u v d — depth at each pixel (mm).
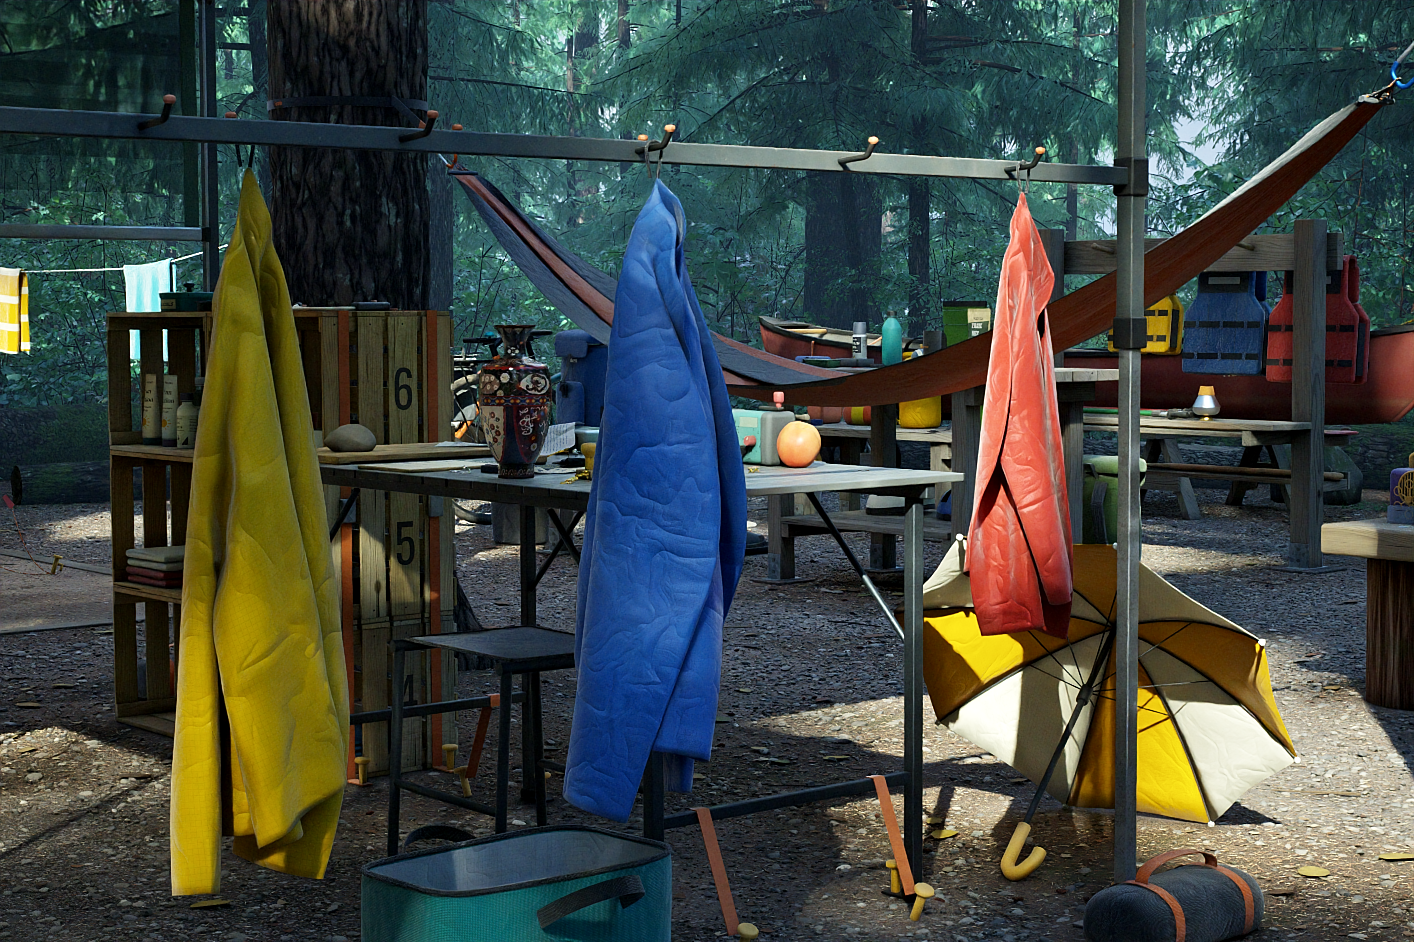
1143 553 9543
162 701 5770
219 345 2703
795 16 18936
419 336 5182
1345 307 8848
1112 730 4602
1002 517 3501
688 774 3041
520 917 3085
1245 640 4173
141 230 5795
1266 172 4152
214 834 2690
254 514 2688
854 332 8719
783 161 3211
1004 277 3448
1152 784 4574
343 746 2824
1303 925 3793
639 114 19651
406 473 3967
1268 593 8172
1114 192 3700
